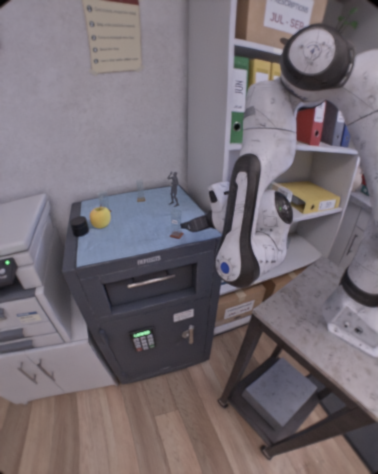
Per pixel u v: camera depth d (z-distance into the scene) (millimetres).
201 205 1055
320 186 1359
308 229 1553
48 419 941
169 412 1047
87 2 597
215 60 640
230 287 1223
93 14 619
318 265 714
